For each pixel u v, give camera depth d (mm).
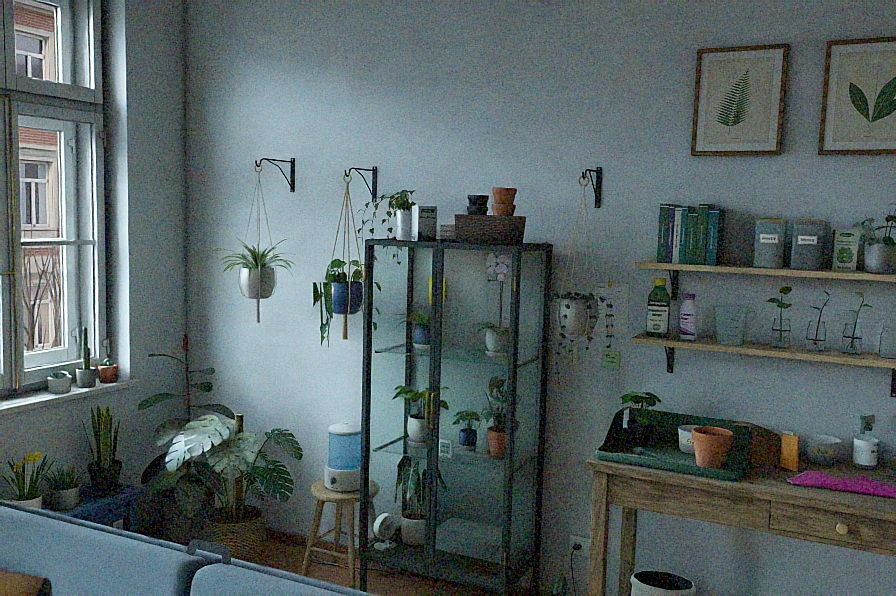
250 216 4008
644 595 3354
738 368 3365
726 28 3284
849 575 3249
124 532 2282
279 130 4252
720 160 3332
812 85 3168
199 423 3870
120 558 2119
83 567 2162
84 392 4003
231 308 4481
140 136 4246
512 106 3695
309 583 2014
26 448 3794
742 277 3330
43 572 2218
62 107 4011
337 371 4215
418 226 3528
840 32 3114
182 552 2138
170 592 2037
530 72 3647
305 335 4283
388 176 3997
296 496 4390
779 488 2821
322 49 4102
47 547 2223
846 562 3250
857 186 3129
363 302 3815
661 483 2981
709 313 3397
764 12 3221
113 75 4175
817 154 3179
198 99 4465
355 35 4014
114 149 4213
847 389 3198
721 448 2972
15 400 3783
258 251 4109
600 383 3620
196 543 2112
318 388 4274
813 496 2751
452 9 3784
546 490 3769
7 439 3707
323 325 3764
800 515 2783
